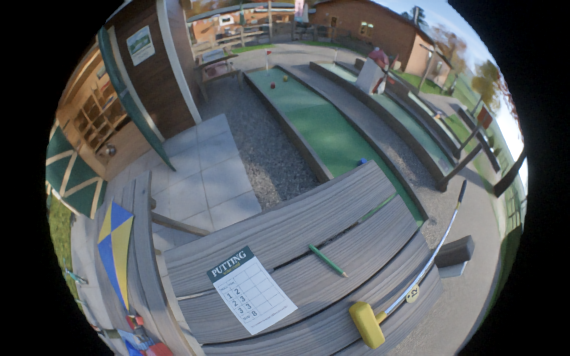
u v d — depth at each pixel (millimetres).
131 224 393
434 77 5299
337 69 2705
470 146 2061
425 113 2093
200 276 196
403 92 2371
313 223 247
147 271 324
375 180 288
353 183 284
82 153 743
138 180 511
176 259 205
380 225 241
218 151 1570
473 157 674
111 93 1450
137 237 381
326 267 210
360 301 170
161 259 971
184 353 178
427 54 3374
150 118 1324
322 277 203
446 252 275
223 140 1653
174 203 1258
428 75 4975
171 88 1228
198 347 578
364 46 4584
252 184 1372
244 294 187
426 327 516
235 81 2523
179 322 687
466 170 1547
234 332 150
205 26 5166
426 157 1448
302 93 1973
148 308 247
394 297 170
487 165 1766
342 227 242
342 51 4498
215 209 1245
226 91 2304
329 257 218
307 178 1405
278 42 5034
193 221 1180
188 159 1527
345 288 191
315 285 197
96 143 1849
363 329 129
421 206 1060
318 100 1822
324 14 5545
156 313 245
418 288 166
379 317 141
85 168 756
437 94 3856
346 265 210
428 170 1475
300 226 244
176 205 1249
